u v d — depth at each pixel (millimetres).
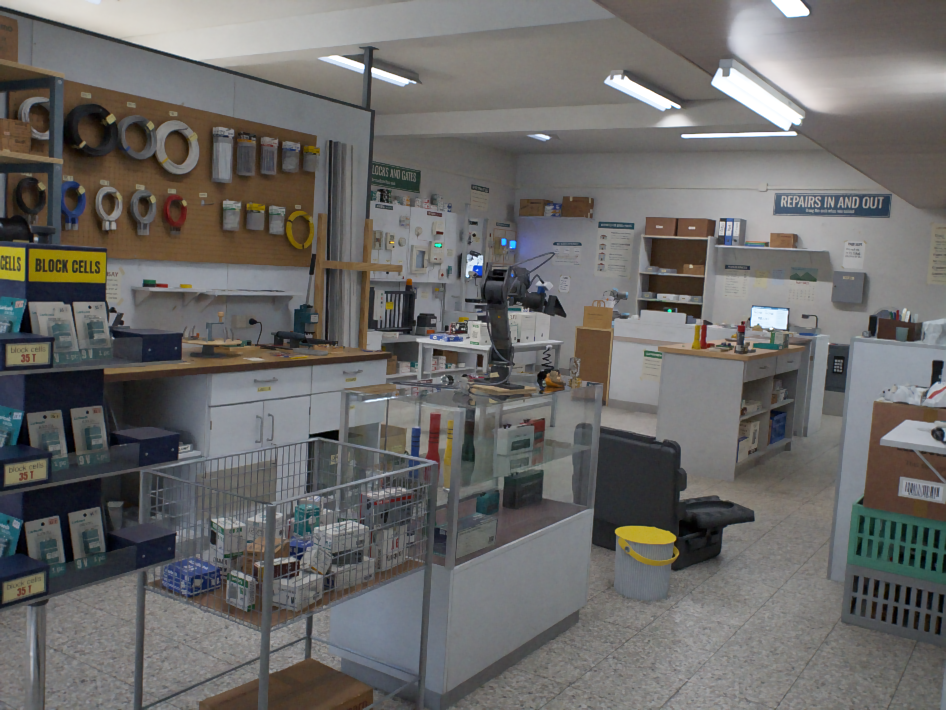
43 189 3854
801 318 10361
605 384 9430
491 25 5068
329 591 2277
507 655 3114
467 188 11347
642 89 7155
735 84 3921
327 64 7293
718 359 6266
